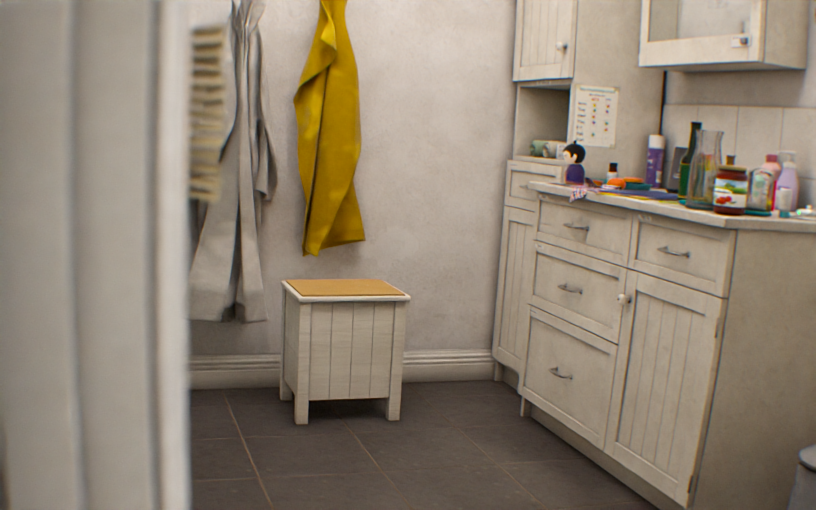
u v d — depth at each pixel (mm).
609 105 2829
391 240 3259
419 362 3408
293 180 3112
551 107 3216
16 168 334
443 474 2526
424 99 3135
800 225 1950
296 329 2879
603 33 2753
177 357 401
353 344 2871
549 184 2723
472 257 3352
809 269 2005
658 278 2215
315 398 2894
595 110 2823
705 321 2030
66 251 348
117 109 348
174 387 403
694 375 2090
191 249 3099
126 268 367
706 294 2023
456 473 2536
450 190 3256
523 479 2506
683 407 2137
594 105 2817
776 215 2073
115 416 384
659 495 2317
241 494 2337
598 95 2810
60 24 322
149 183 365
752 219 1914
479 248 3348
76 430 371
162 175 366
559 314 2735
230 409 3028
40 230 343
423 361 3411
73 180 352
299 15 2947
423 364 3417
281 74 2994
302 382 2861
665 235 2183
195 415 2948
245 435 2781
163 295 381
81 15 333
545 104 3207
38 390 361
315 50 2888
